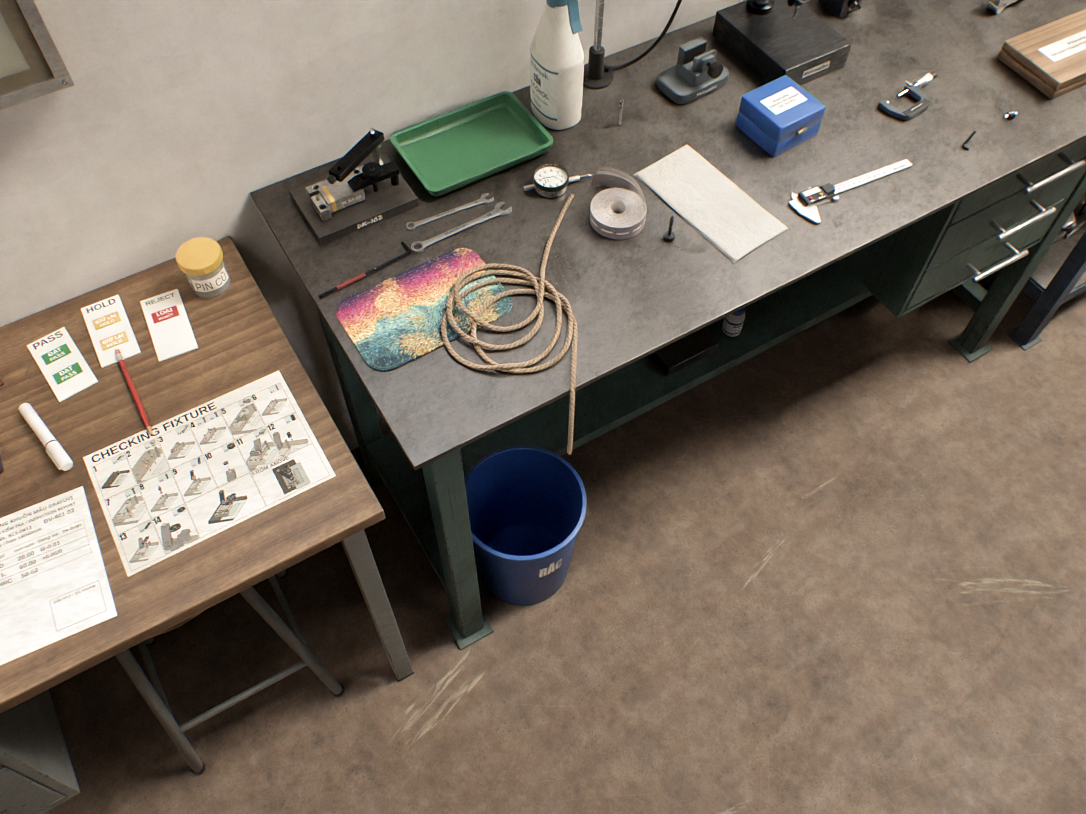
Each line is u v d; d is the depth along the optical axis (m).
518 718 1.887
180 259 1.429
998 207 1.762
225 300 1.480
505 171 1.540
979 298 2.284
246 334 1.442
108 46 1.223
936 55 1.708
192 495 1.287
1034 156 1.560
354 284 1.406
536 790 1.811
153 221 1.461
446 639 1.978
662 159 1.550
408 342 1.342
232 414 1.360
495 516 2.054
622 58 1.703
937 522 2.127
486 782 1.820
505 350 1.337
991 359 2.381
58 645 1.171
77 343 1.433
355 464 1.315
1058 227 2.017
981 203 1.705
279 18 1.321
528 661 1.952
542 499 2.023
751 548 2.093
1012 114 1.601
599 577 2.055
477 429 1.264
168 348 1.425
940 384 2.338
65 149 1.297
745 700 1.906
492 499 1.995
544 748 1.855
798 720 1.884
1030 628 1.989
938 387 2.333
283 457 1.320
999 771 1.828
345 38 1.400
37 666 1.156
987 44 1.727
